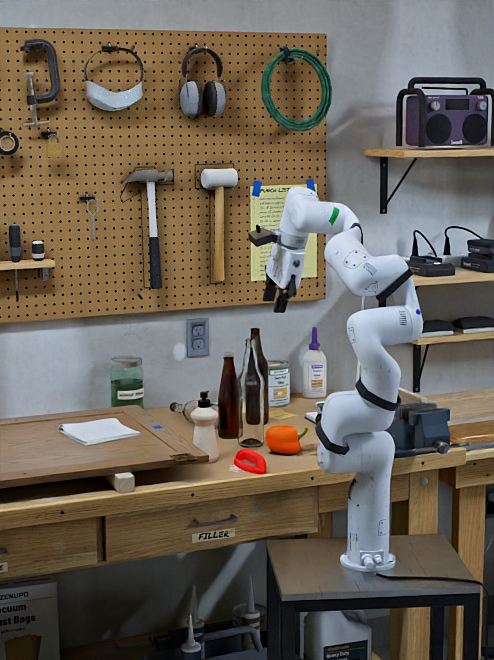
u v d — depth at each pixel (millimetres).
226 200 3503
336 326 3741
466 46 3765
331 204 2826
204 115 3435
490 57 3805
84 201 3337
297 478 2910
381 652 3967
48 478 2703
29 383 3383
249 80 3472
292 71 3520
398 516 3164
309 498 2969
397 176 3741
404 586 2637
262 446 3128
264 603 3797
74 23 3273
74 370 3429
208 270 3516
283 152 3550
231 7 3442
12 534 2683
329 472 2698
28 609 3345
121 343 3472
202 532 2868
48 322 3377
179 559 3655
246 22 3467
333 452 2656
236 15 3452
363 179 3696
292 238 2889
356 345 2578
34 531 2702
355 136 3662
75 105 3285
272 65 3422
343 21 3586
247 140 3499
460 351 3937
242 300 3574
